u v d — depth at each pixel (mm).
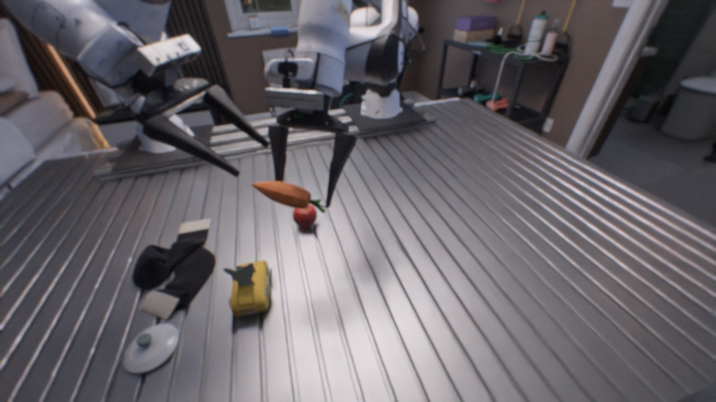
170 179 974
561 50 1712
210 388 470
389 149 1102
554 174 937
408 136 1186
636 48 1416
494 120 1292
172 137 404
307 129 511
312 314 581
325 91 483
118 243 742
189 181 961
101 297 612
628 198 829
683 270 628
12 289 635
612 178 910
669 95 3004
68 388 475
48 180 995
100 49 350
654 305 564
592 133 1697
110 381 483
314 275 643
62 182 977
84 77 2319
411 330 538
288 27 2651
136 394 467
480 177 934
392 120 1205
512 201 832
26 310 592
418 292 602
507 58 1667
